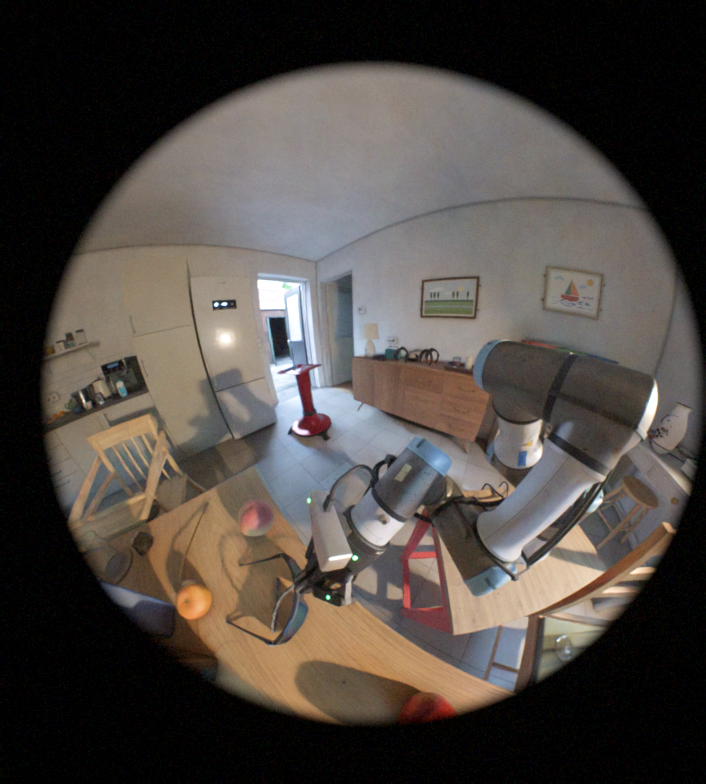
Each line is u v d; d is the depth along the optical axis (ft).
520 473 0.687
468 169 1.650
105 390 1.582
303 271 7.236
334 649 0.274
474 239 3.273
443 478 0.591
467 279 3.897
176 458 3.444
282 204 2.860
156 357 2.572
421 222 3.904
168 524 0.593
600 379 0.188
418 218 3.887
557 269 2.233
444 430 4.736
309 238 5.090
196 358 3.591
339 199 3.077
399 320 5.911
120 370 1.834
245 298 4.108
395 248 4.852
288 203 2.881
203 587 0.336
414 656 0.240
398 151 1.511
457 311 4.465
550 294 2.610
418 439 0.604
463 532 0.451
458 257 3.795
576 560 0.372
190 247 2.979
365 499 0.564
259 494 1.106
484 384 0.562
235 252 4.403
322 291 8.249
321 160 1.666
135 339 1.958
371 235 5.149
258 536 0.782
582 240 1.467
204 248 3.400
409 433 5.788
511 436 0.603
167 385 2.980
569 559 0.404
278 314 18.582
